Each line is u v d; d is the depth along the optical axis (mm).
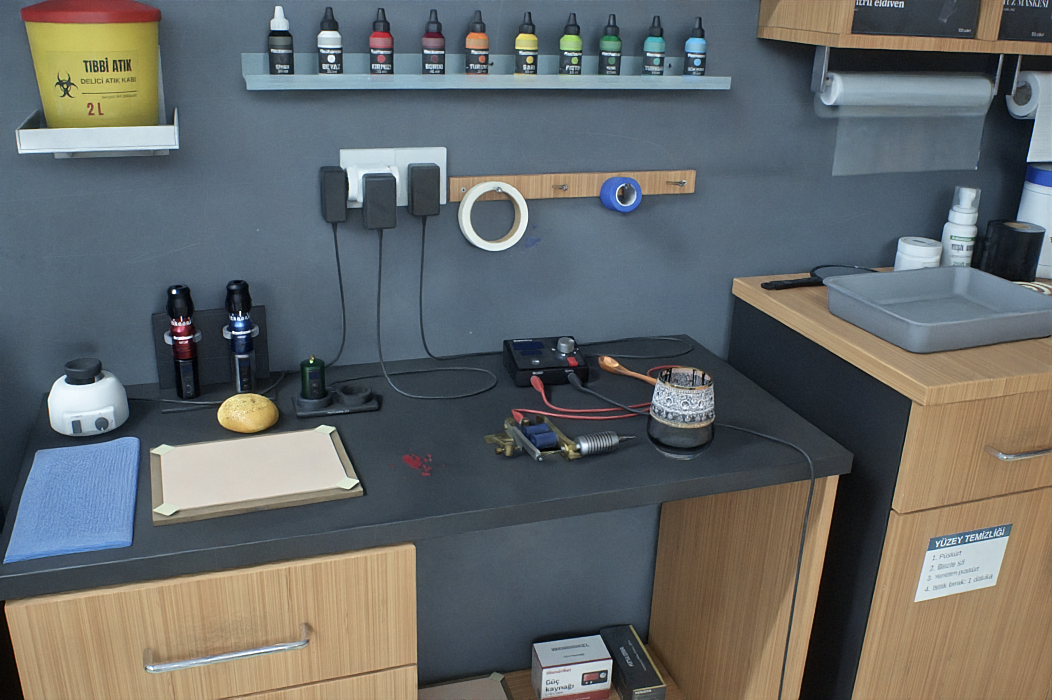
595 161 1456
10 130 1177
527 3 1337
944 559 1321
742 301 1581
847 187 1627
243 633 1007
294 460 1125
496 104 1374
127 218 1261
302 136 1300
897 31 1337
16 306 1253
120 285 1289
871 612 1330
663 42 1364
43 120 1186
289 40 1198
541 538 1674
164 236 1286
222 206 1297
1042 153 1589
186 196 1277
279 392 1331
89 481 1071
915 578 1315
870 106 1585
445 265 1435
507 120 1388
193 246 1303
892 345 1309
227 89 1246
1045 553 1396
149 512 1024
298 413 1249
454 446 1198
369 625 1056
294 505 1048
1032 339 1355
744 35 1464
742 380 1434
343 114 1308
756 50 1480
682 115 1477
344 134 1318
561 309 1527
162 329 1282
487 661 1733
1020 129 1709
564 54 1320
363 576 1031
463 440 1215
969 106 1653
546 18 1353
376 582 1039
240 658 977
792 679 1351
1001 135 1699
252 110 1266
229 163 1280
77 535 967
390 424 1250
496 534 1640
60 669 951
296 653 1038
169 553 954
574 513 1102
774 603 1380
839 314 1401
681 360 1502
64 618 933
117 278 1284
